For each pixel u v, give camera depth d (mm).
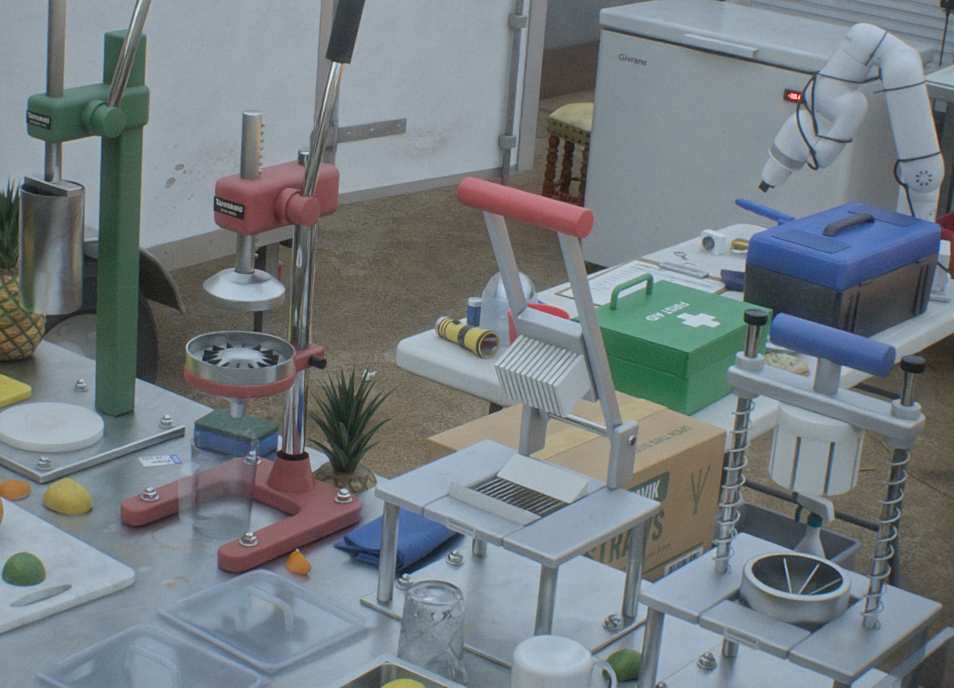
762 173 4014
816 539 4130
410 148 5364
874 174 5863
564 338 2115
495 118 5548
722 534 1993
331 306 5911
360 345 5610
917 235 3717
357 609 2185
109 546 2289
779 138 3972
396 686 1908
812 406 1883
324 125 2228
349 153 5224
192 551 2293
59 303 2476
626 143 6181
